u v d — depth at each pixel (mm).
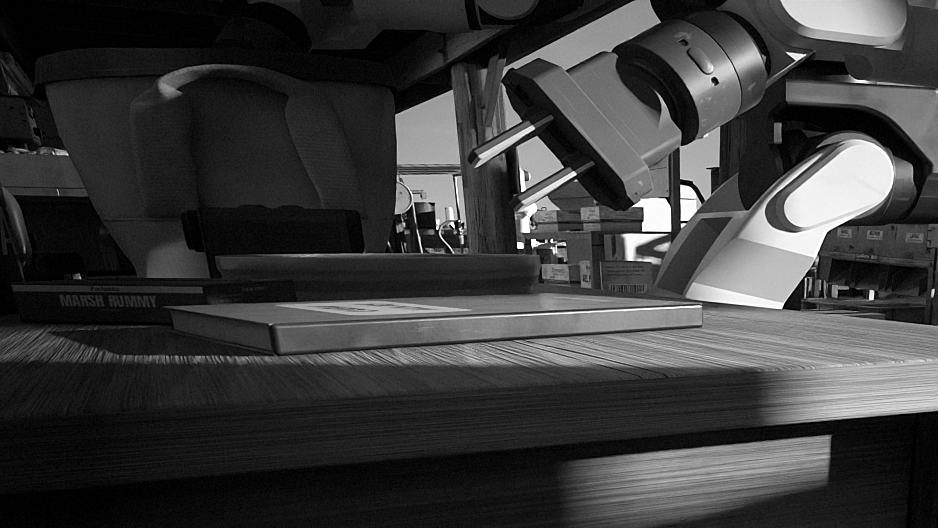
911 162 1079
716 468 335
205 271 817
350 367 297
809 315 512
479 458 296
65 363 305
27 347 350
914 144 1062
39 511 249
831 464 356
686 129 698
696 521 339
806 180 1003
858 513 370
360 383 263
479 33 4808
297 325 325
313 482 277
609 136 655
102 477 226
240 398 238
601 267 4468
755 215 1004
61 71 755
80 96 765
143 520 261
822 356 328
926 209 1122
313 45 1241
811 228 1028
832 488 360
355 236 731
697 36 661
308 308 392
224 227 700
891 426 362
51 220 2063
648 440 319
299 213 715
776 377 297
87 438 222
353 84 824
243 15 1143
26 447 217
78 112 771
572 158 666
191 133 766
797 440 346
